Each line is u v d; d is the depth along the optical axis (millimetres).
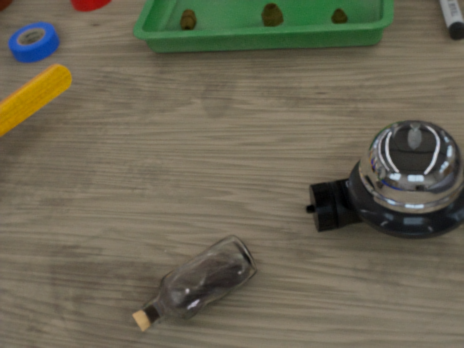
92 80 720
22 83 742
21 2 880
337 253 498
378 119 593
